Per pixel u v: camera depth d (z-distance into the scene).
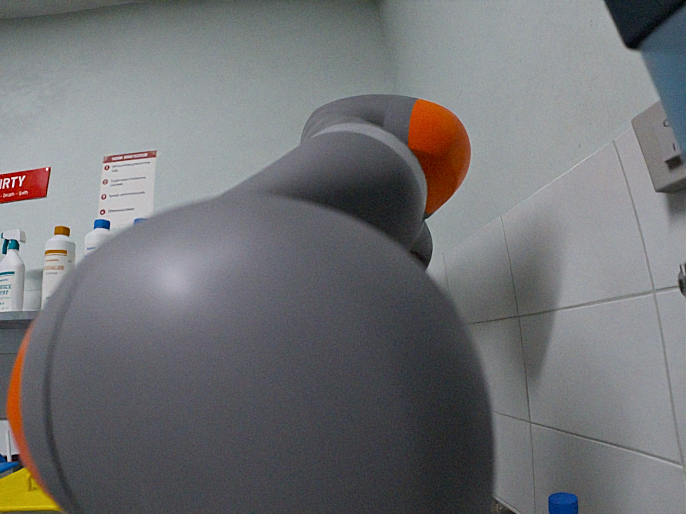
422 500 0.080
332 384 0.083
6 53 1.161
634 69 0.348
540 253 0.573
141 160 1.113
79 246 1.036
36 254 1.015
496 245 0.709
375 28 1.319
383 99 0.448
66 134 1.109
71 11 1.226
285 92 1.212
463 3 0.710
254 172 1.138
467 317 0.855
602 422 0.432
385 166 0.270
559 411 0.526
